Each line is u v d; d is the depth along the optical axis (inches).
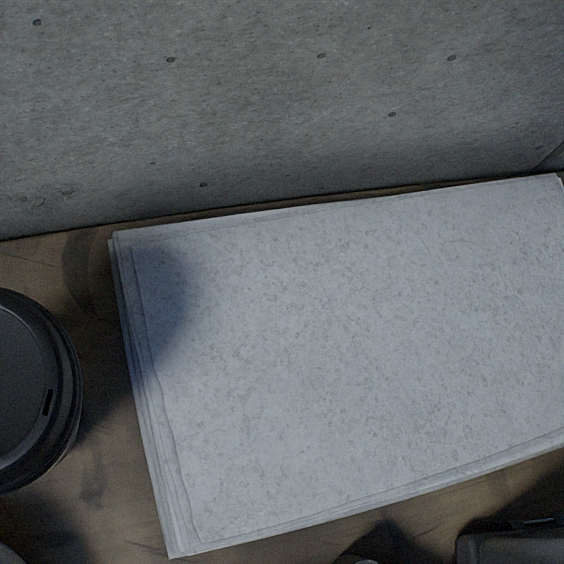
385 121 11.37
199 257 11.41
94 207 11.84
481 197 13.24
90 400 11.06
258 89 9.48
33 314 7.15
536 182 13.71
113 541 10.38
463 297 12.34
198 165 11.33
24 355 7.04
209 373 10.82
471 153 13.57
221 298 11.27
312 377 11.21
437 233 12.69
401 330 11.85
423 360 11.75
